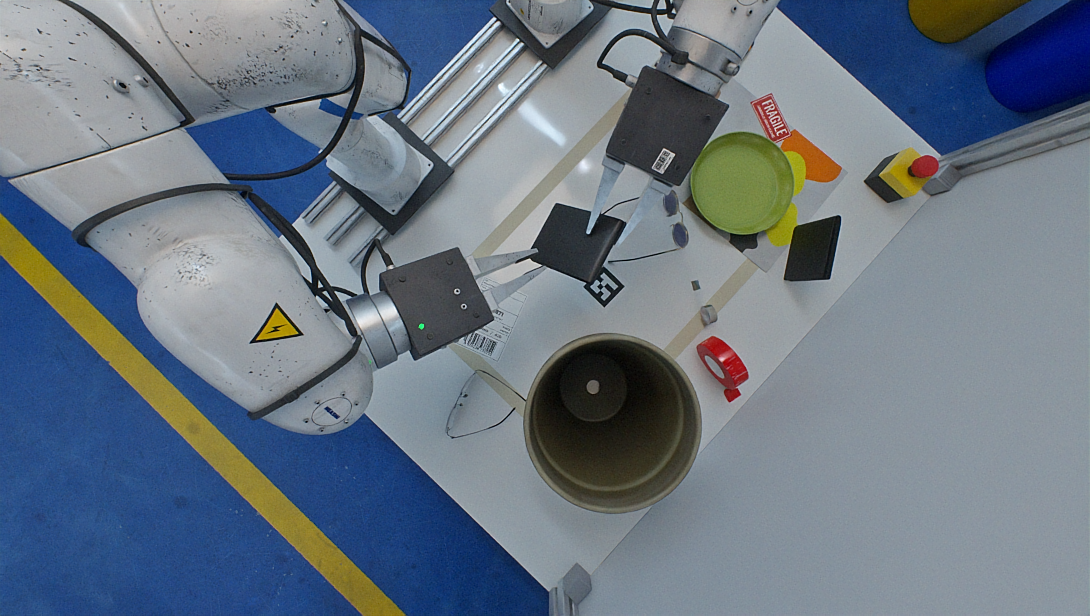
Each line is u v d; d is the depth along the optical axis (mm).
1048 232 455
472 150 696
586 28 680
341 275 685
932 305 511
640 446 559
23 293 1426
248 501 1398
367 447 1410
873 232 695
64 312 1424
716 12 291
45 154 164
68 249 1434
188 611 1381
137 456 1403
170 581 1385
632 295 687
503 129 698
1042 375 352
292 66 234
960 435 369
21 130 158
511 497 670
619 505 467
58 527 1391
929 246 601
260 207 252
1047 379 347
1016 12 1498
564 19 644
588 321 684
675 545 558
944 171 664
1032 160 563
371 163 548
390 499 1402
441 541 1397
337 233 668
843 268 691
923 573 315
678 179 376
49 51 158
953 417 386
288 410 241
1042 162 544
